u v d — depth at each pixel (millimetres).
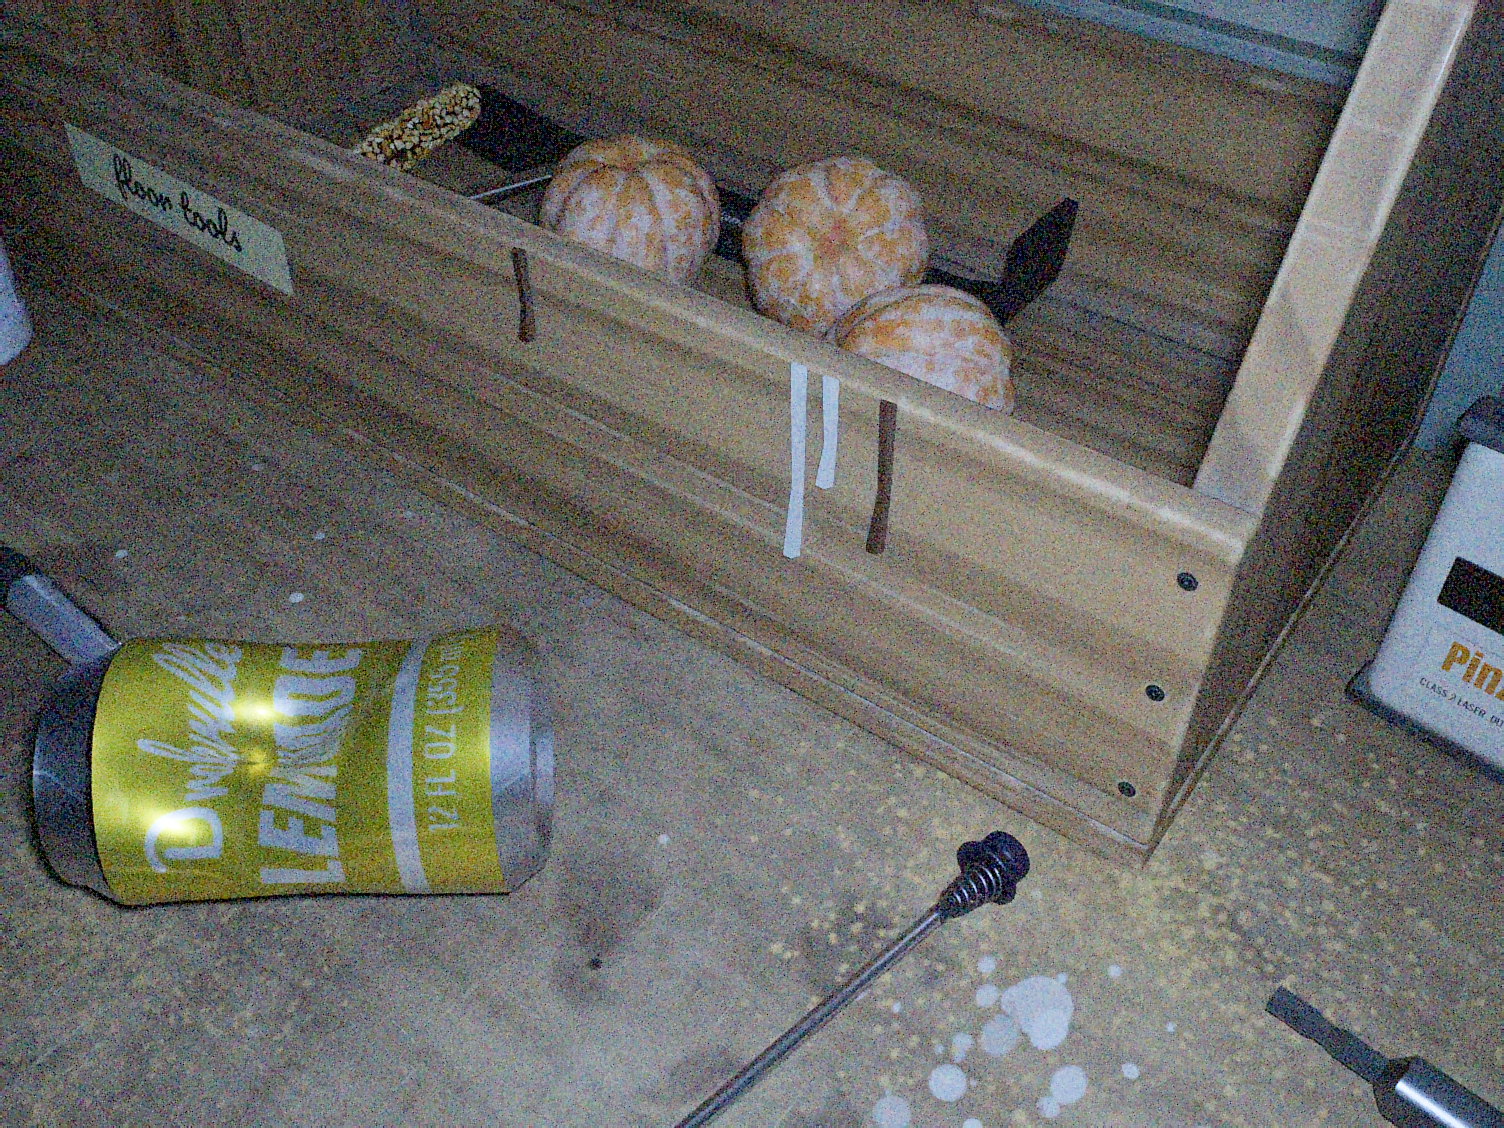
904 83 536
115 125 468
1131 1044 334
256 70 622
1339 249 282
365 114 667
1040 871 369
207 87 605
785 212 487
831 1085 326
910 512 344
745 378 353
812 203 483
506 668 333
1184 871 370
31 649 426
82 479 486
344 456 496
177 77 592
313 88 650
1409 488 486
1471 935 356
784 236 486
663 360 368
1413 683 390
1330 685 418
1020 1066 329
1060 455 312
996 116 521
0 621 435
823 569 375
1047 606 333
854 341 428
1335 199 281
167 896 334
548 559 455
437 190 399
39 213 538
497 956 350
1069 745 355
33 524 468
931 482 334
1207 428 490
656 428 385
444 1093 324
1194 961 350
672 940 354
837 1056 331
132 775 327
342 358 463
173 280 503
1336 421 332
